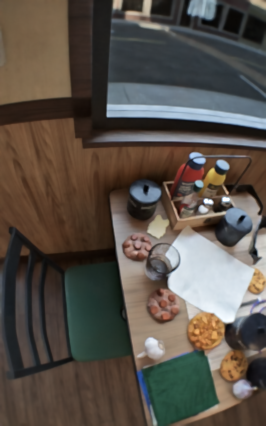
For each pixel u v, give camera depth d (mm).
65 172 677
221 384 399
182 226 647
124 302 517
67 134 552
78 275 832
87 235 1080
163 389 384
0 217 816
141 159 688
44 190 731
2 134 499
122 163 689
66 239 1082
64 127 531
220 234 628
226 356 435
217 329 469
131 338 464
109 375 946
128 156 667
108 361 993
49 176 677
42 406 784
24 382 848
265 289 560
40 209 822
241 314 512
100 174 716
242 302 529
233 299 535
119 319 741
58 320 1094
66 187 741
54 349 993
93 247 1221
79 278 823
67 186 737
